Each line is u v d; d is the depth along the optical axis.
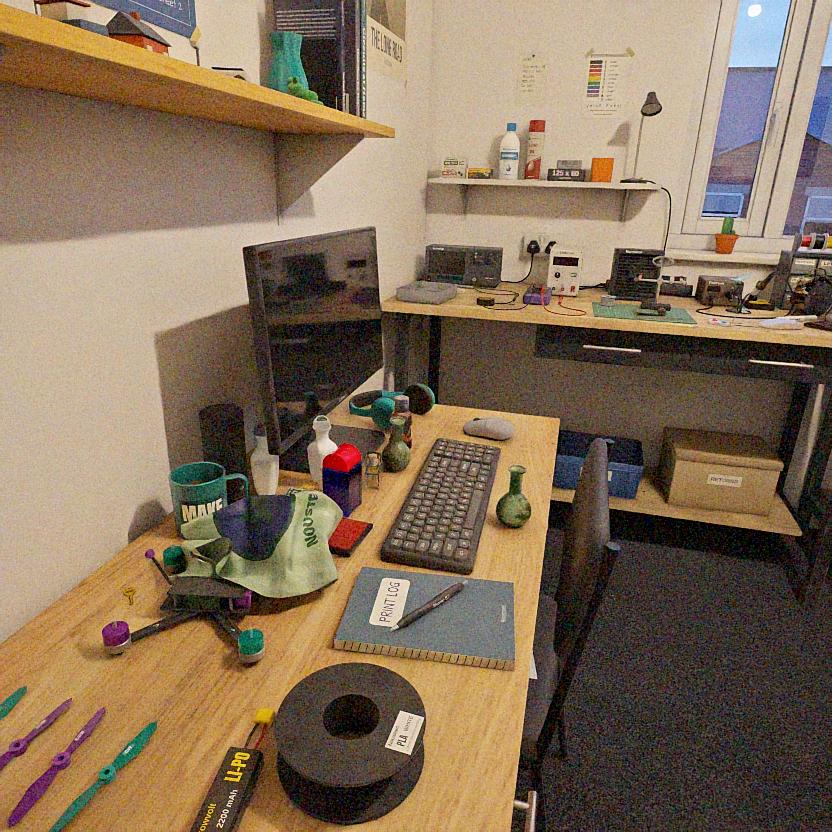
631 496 2.225
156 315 0.932
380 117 1.794
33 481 0.747
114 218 0.825
